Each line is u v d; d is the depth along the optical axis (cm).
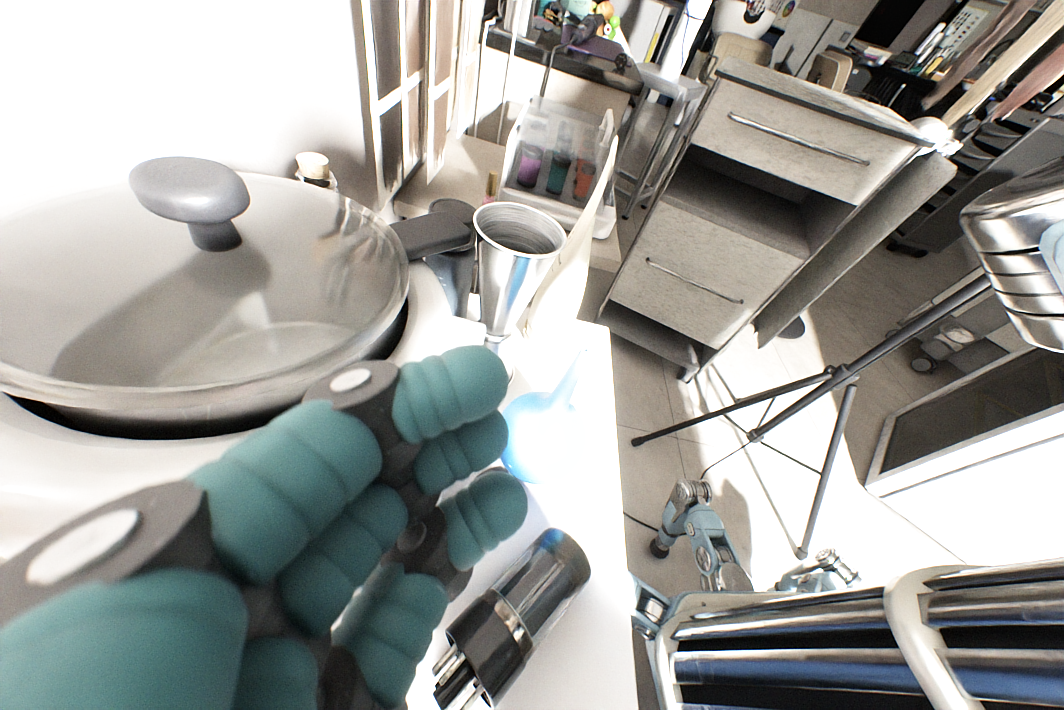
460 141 93.4
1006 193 20.4
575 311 26.3
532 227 20.2
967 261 316.3
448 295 25.0
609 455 24.3
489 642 14.1
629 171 284.1
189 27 25.7
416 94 56.2
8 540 10.1
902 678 35.5
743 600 66.8
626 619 18.4
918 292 251.9
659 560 95.5
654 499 106.4
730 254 103.9
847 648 41.3
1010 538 106.8
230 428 11.1
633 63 109.9
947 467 109.2
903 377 179.4
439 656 15.9
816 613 43.8
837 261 102.9
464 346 5.3
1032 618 30.5
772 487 119.1
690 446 122.1
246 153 32.2
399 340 15.8
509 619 14.7
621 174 240.8
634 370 139.8
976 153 251.8
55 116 20.1
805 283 113.5
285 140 36.6
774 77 96.4
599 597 18.7
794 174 87.7
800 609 45.7
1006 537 107.3
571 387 16.9
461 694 14.6
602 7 161.1
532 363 28.1
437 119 56.2
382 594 5.5
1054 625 30.0
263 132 33.6
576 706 15.9
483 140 97.5
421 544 6.0
